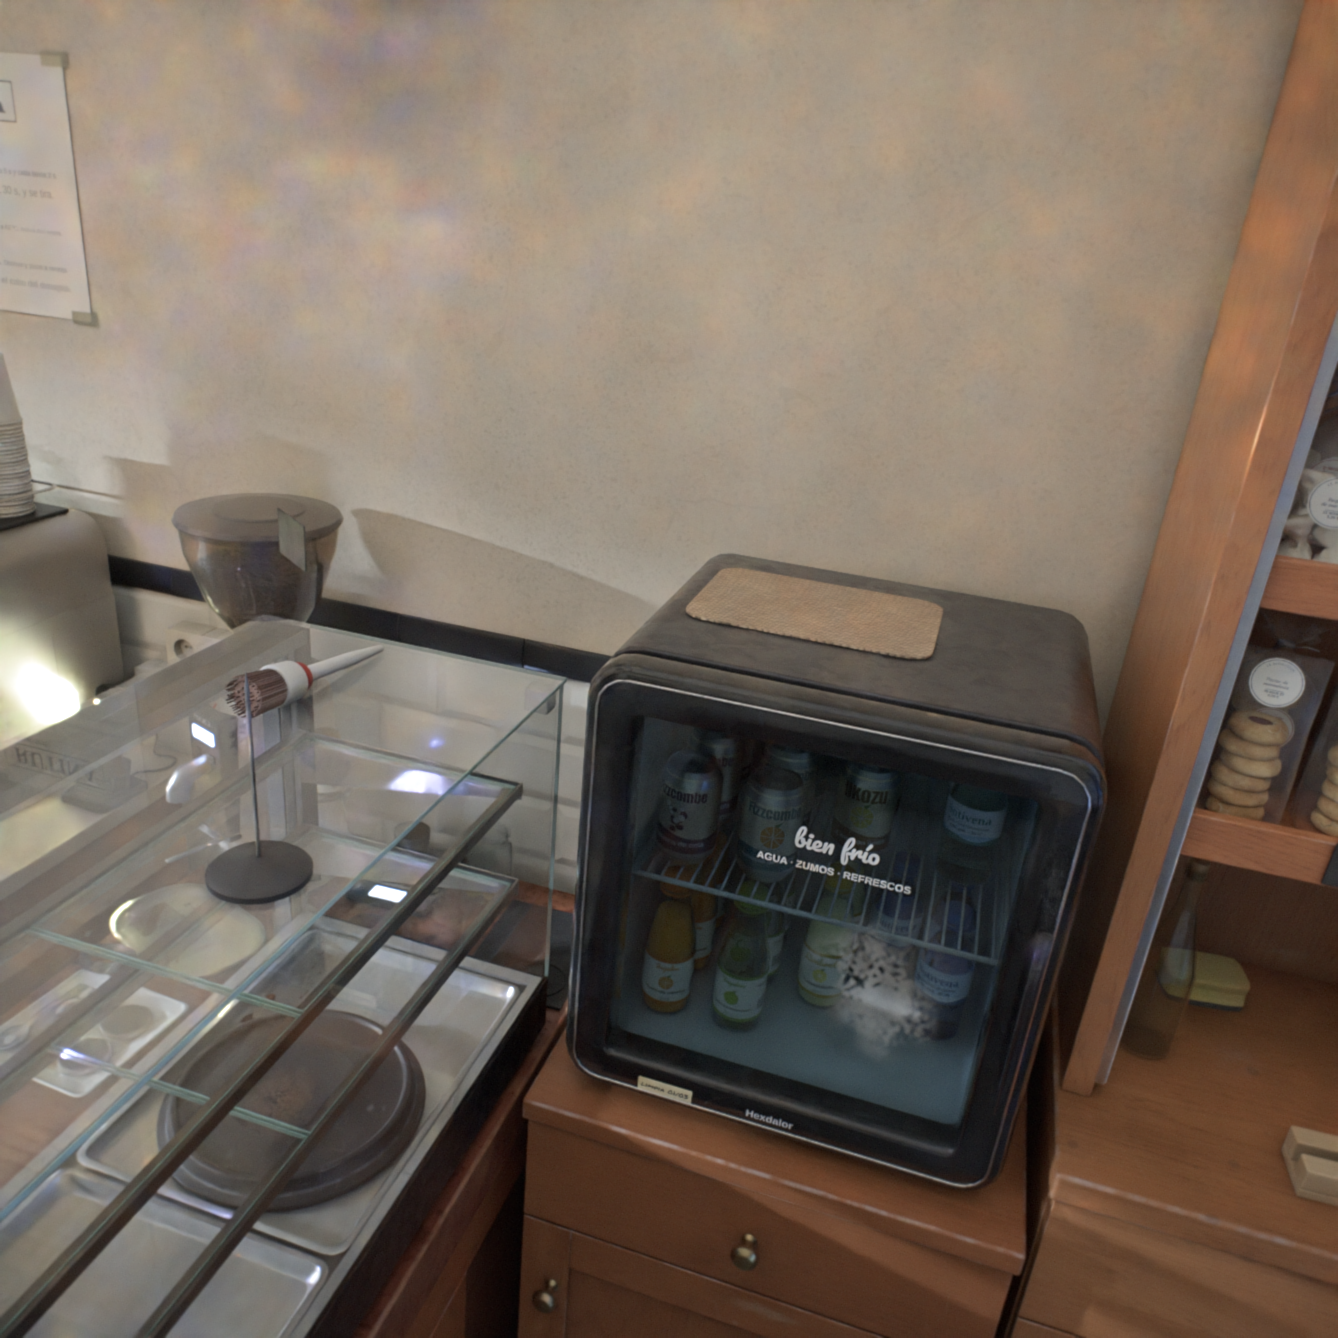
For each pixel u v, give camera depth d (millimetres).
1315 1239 1005
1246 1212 1026
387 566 1590
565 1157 1216
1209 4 1071
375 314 1455
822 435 1334
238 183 1447
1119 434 1233
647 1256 1235
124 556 1732
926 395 1281
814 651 1074
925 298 1244
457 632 1586
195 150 1449
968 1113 1069
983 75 1149
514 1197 1428
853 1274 1148
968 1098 1067
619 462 1425
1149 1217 1034
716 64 1223
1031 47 1128
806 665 1039
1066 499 1275
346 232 1426
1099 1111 1130
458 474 1502
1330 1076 1208
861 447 1325
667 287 1326
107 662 1699
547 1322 1327
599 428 1417
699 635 1087
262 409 1559
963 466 1296
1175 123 1114
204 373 1567
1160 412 1212
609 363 1382
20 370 1664
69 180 1519
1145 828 1024
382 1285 1024
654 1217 1208
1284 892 1343
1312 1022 1291
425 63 1319
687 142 1261
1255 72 1079
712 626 1114
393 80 1337
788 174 1241
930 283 1236
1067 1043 1167
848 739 963
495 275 1386
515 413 1445
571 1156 1213
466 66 1305
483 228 1369
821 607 1187
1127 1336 1110
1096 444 1244
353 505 1571
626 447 1415
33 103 1494
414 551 1567
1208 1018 1282
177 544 1692
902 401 1291
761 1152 1157
